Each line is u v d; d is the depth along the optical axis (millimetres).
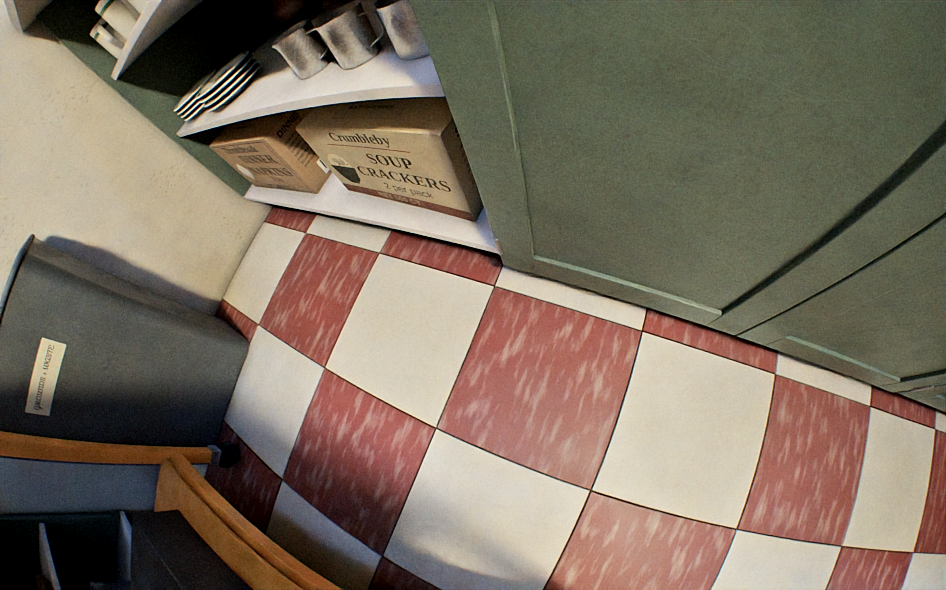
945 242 74
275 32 623
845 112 84
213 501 371
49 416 235
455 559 448
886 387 249
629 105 167
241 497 571
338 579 463
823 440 349
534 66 169
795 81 92
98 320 333
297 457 581
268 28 598
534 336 566
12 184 191
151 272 581
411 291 658
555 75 169
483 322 598
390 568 459
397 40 251
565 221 329
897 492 235
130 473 541
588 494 448
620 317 541
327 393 619
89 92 283
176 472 395
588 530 423
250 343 725
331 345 658
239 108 386
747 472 383
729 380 449
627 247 323
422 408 564
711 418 437
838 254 157
